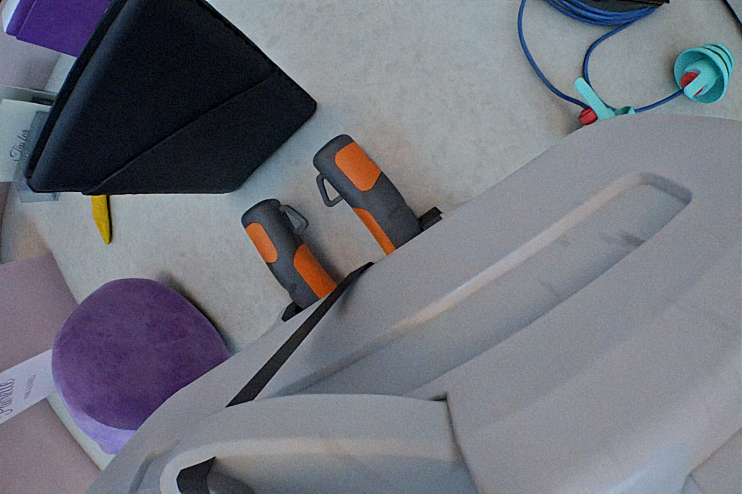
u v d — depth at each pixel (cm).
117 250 16.7
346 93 13.0
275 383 5.8
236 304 15.9
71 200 16.8
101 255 17.1
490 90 12.1
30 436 19.3
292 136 13.7
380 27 12.1
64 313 17.2
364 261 14.3
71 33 10.1
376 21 12.1
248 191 14.5
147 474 5.9
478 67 11.9
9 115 10.5
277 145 13.2
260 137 11.5
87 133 5.1
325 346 5.9
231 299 15.8
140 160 7.3
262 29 12.8
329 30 12.5
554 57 11.3
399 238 11.3
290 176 14.1
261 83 8.6
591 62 11.0
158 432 7.4
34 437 19.7
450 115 12.5
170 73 5.7
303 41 12.7
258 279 15.3
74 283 18.3
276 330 8.6
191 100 7.1
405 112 12.8
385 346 5.0
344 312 6.7
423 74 12.3
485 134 12.5
